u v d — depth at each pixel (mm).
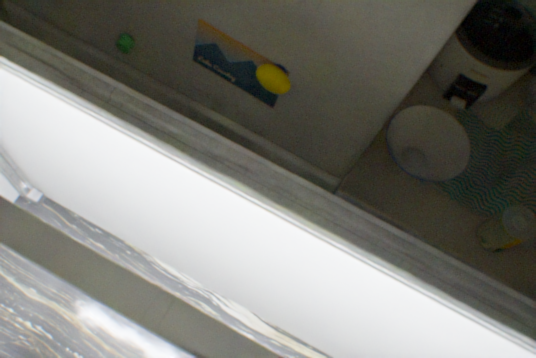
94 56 868
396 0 457
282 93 627
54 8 797
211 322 391
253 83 687
